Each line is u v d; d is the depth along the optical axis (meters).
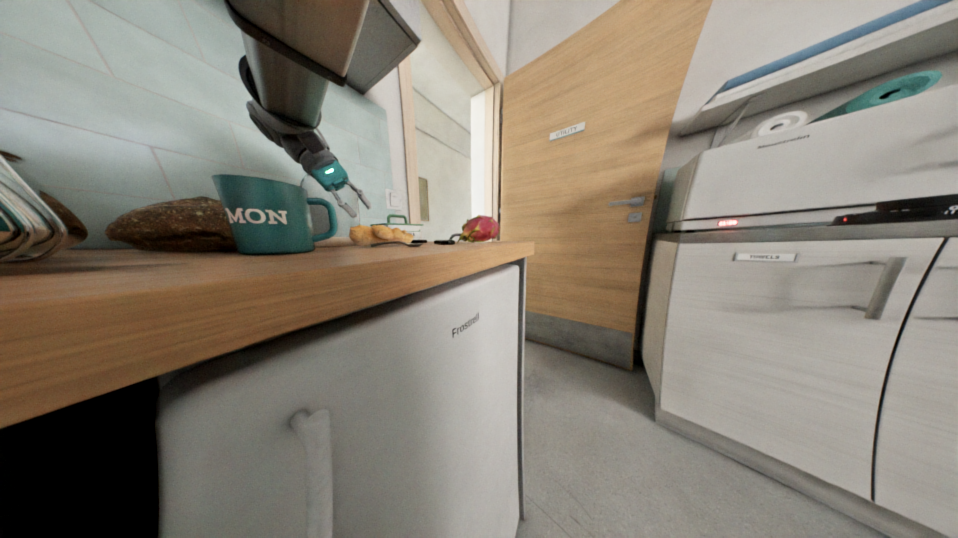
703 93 1.168
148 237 0.321
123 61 0.452
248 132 0.547
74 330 0.086
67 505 0.175
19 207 0.195
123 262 0.202
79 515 0.192
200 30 0.509
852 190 0.797
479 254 0.312
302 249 0.293
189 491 0.129
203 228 0.330
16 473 0.133
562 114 1.367
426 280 0.221
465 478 0.378
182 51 0.492
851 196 0.799
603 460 0.866
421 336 0.256
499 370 0.482
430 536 0.305
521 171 1.564
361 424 0.199
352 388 0.188
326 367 0.168
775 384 0.800
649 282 1.243
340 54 0.220
